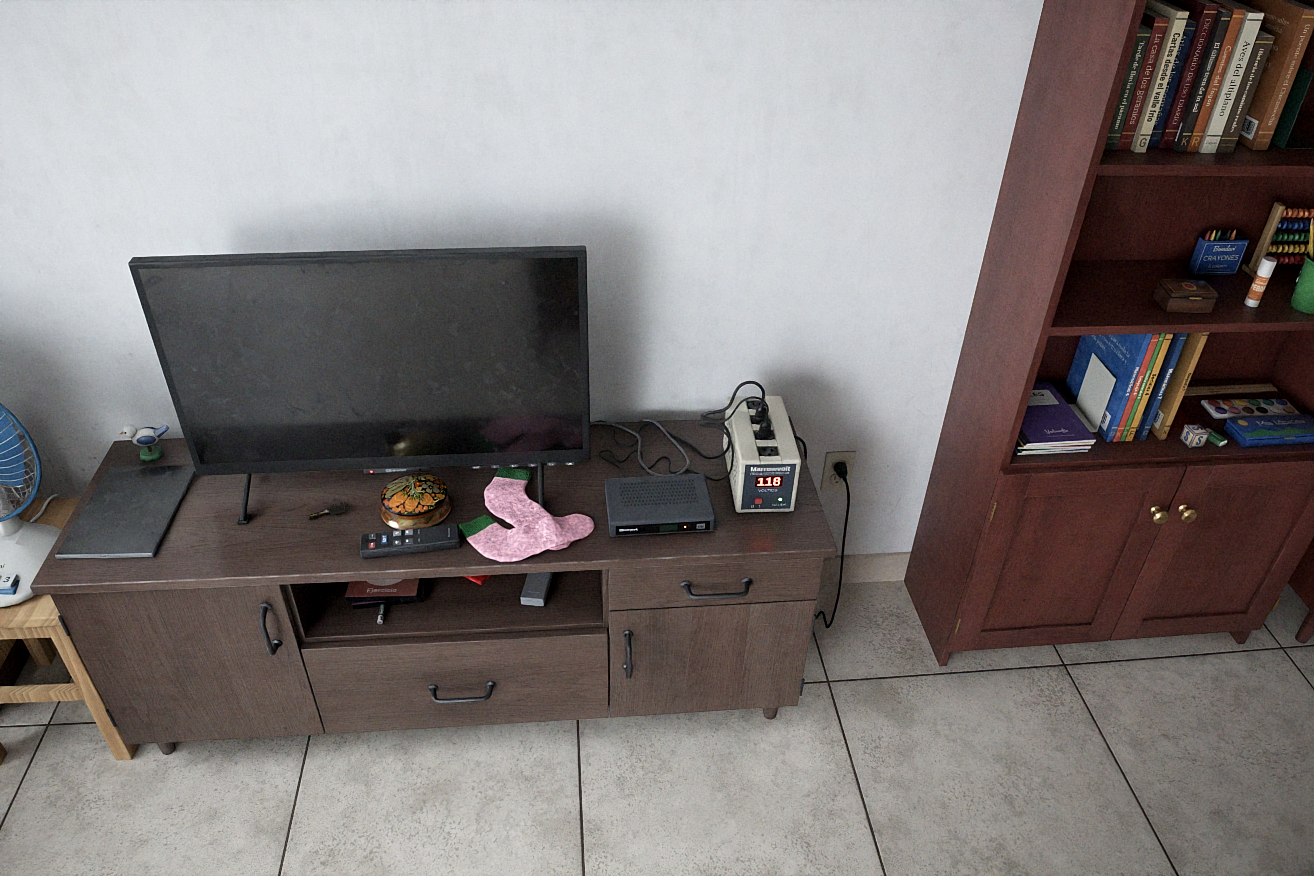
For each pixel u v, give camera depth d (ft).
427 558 5.457
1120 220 6.148
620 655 6.051
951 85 5.579
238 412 5.511
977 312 6.363
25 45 4.945
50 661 7.021
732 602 5.860
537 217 5.825
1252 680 7.210
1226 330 5.690
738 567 5.685
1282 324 5.704
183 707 5.959
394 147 5.482
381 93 5.294
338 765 6.439
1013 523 6.342
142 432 6.009
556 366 5.538
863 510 7.537
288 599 5.575
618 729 6.743
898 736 6.749
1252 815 6.274
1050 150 5.308
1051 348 6.704
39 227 5.540
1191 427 6.295
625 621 5.868
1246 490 6.418
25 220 5.506
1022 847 6.074
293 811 6.150
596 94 5.417
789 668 6.290
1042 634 7.069
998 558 6.529
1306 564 7.305
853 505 7.495
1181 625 7.180
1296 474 6.340
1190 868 5.966
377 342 5.330
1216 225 6.236
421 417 5.657
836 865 5.956
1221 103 5.017
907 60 5.467
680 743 6.662
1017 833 6.154
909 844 6.081
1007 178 5.844
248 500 5.817
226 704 5.979
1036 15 5.379
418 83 5.283
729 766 6.522
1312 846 6.091
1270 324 5.695
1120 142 5.146
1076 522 6.434
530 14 5.126
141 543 5.442
